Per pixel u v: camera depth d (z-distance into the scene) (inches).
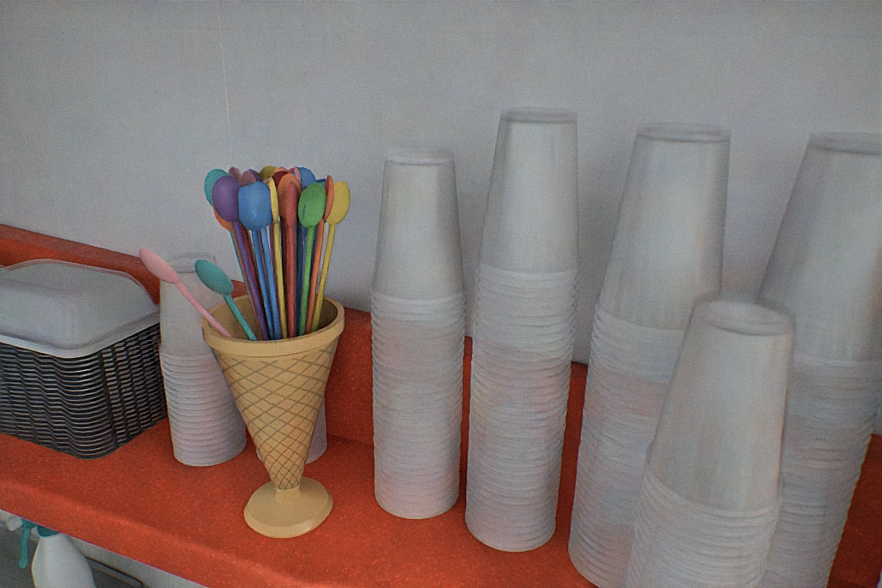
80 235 32.29
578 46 19.97
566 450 22.49
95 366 23.92
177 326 28.71
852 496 18.99
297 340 18.15
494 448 23.72
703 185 19.74
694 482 20.90
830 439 19.24
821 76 17.66
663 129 19.71
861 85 17.35
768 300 20.00
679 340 21.53
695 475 20.81
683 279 20.86
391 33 22.32
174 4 25.65
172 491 23.17
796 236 19.13
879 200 18.00
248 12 24.38
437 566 20.05
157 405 27.19
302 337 18.32
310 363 18.93
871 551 19.26
